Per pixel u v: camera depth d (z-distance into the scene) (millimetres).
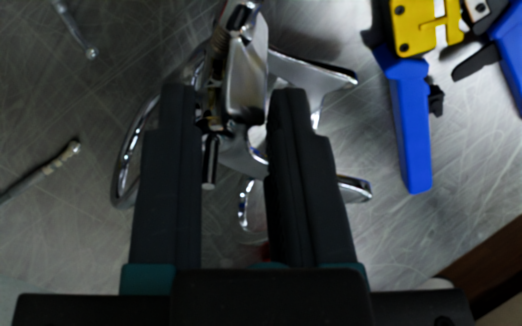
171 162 126
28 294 87
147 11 216
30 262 326
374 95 263
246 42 160
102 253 327
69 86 237
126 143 252
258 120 164
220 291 70
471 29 221
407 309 95
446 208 336
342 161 294
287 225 120
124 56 230
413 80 233
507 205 343
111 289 356
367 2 225
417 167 279
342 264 110
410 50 220
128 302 89
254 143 276
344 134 279
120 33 222
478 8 211
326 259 112
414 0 202
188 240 112
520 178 325
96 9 212
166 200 117
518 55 230
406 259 373
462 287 2078
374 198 320
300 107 148
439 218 343
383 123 277
